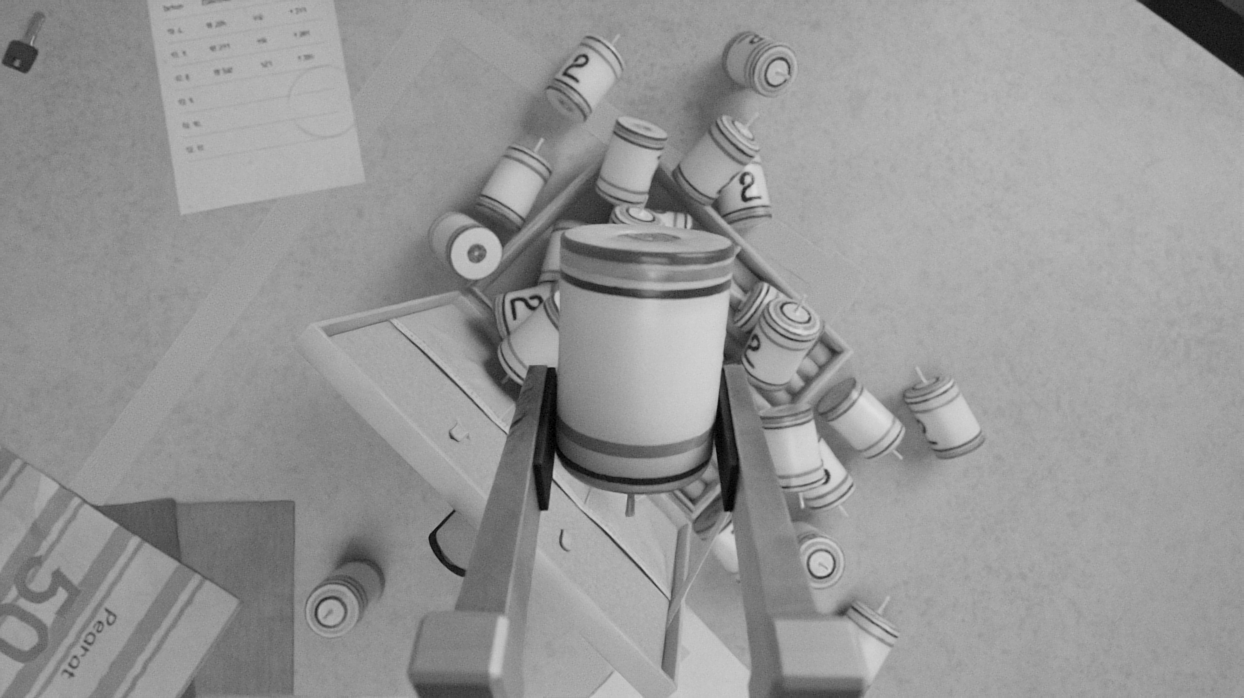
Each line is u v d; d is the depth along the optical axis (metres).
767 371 0.442
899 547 0.529
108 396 0.496
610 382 0.138
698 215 0.516
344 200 0.517
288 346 0.507
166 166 0.509
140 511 0.489
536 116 0.531
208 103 0.514
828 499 0.489
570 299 0.140
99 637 0.482
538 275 0.517
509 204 0.486
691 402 0.142
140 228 0.505
